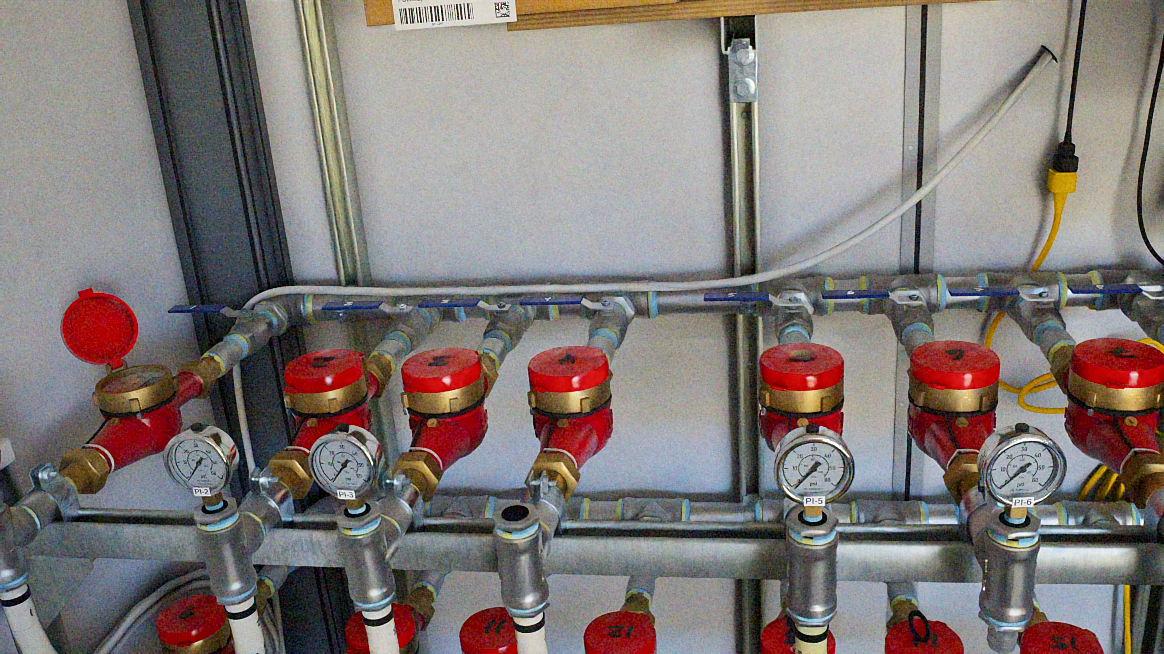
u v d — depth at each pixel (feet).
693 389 5.423
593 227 5.198
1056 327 4.142
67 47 4.432
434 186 5.259
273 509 3.337
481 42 4.959
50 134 4.320
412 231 5.366
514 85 5.007
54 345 4.331
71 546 3.538
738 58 4.609
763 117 4.867
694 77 4.854
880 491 5.455
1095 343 3.475
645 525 3.243
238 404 5.539
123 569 4.776
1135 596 5.392
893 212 4.601
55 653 3.469
